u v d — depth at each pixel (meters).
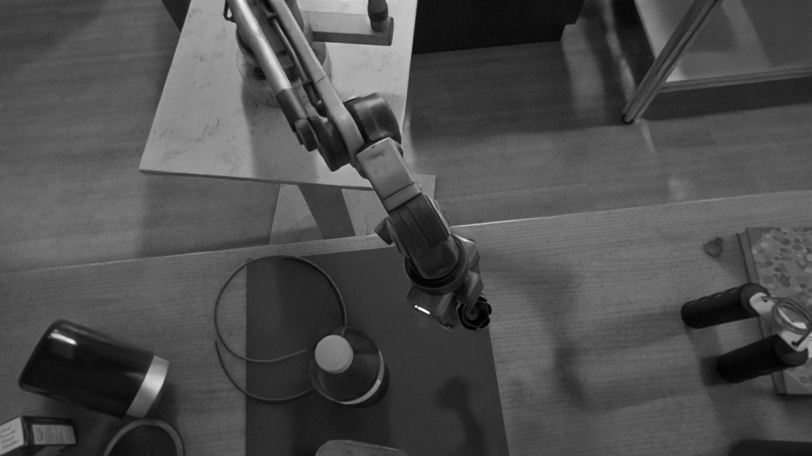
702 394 0.629
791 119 1.801
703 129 1.792
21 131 1.829
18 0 2.047
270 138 0.817
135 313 0.675
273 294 0.679
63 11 2.024
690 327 0.659
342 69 0.863
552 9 1.781
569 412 0.624
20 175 1.766
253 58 0.755
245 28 0.428
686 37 1.396
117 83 1.897
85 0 2.042
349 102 0.438
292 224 1.670
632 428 0.617
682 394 0.630
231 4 0.437
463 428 0.617
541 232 0.708
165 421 0.624
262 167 0.799
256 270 0.691
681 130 1.792
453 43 1.888
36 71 1.922
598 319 0.664
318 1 0.916
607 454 0.607
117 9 2.023
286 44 0.459
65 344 0.547
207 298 0.681
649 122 1.805
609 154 1.762
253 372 0.644
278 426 0.621
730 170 1.734
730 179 1.722
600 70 1.887
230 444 0.617
